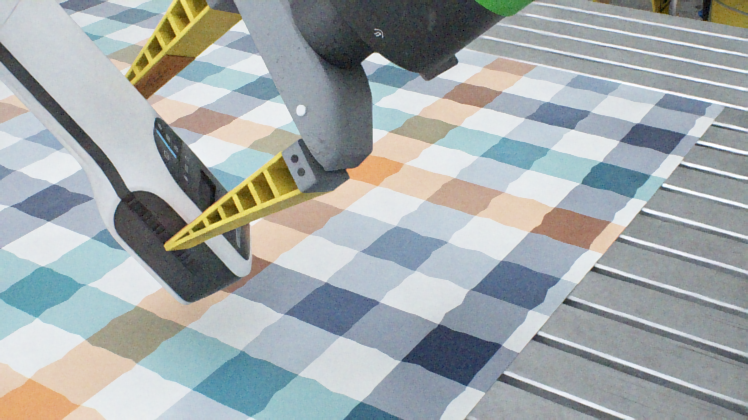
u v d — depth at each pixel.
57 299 0.669
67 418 0.566
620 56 1.052
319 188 0.512
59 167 0.838
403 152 0.857
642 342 0.623
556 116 0.919
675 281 0.682
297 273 0.694
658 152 0.852
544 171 0.824
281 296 0.670
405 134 0.888
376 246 0.724
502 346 0.620
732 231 0.739
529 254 0.712
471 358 0.610
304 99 0.492
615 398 0.577
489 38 1.108
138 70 0.566
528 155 0.850
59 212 0.771
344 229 0.745
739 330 0.633
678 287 0.676
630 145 0.864
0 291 0.678
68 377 0.597
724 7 2.644
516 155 0.850
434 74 0.587
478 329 0.635
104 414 0.568
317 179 0.500
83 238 0.738
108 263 0.707
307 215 0.764
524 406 0.572
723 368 0.600
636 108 0.933
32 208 0.778
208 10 0.531
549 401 0.576
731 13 2.629
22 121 0.921
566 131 0.890
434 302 0.662
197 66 1.037
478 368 0.601
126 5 1.215
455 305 0.659
